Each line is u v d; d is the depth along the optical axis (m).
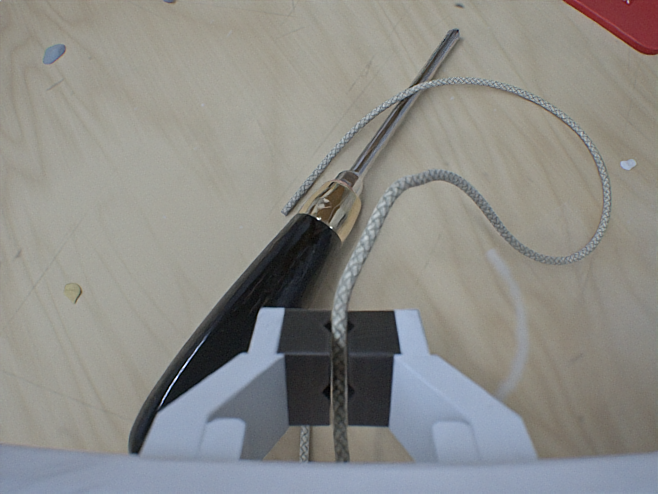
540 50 0.227
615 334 0.176
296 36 0.226
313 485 0.052
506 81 0.219
